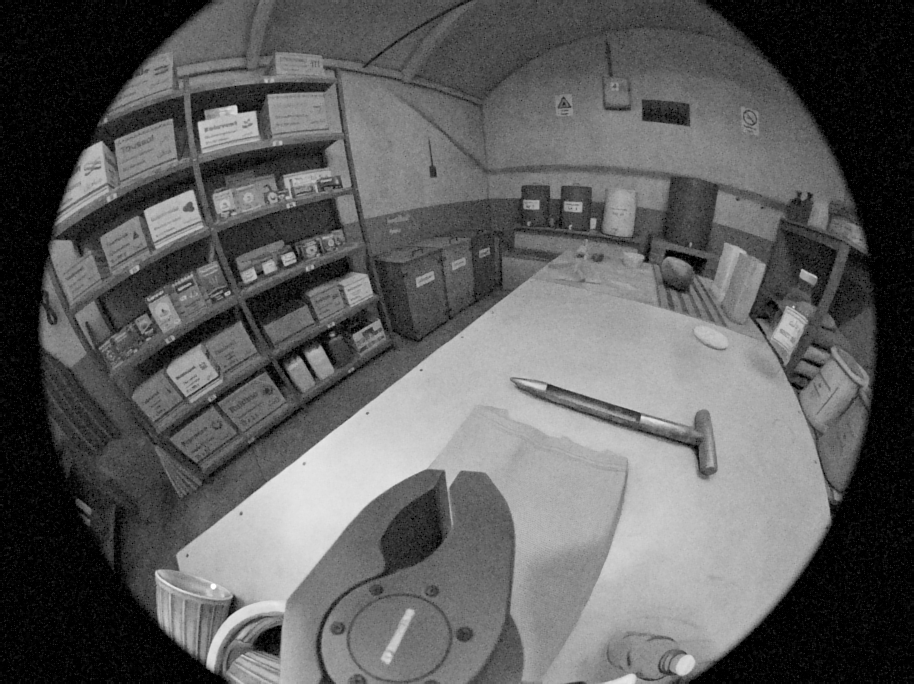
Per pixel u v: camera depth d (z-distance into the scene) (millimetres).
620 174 1878
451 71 1570
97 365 338
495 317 585
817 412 440
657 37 715
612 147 1766
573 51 1301
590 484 223
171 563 379
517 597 138
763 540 81
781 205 836
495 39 1223
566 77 1549
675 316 510
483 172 2756
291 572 154
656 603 97
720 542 115
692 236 1423
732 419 235
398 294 1812
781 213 870
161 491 711
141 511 519
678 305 556
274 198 934
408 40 1035
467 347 492
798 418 167
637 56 989
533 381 360
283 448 1168
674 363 370
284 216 1275
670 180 1440
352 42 862
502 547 62
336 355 1558
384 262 1720
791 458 131
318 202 1427
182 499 730
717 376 316
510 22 1002
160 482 762
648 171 1674
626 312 550
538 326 533
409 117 1679
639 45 889
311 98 807
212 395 889
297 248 1253
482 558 58
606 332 485
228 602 88
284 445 1187
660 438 256
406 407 370
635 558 145
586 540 170
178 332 699
